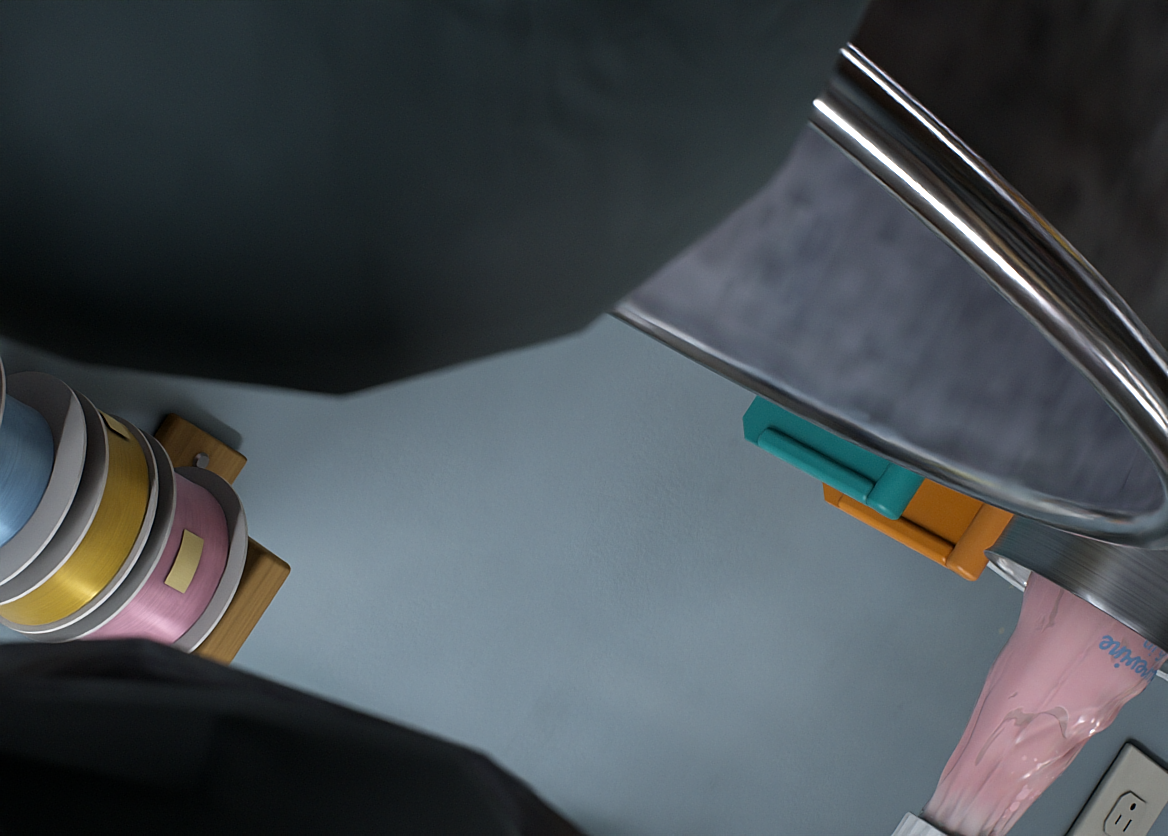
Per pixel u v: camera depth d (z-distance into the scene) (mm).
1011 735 1130
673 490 1343
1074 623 1122
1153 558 1101
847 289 378
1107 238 226
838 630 1463
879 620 1481
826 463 1221
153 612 1043
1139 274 232
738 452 1362
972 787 1133
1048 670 1125
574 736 1367
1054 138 217
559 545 1309
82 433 1000
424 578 1263
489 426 1252
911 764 1549
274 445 1179
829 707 1483
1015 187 215
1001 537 1147
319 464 1199
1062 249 211
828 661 1468
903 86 199
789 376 381
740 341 388
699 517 1362
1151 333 225
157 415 1135
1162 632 1102
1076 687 1124
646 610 1364
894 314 371
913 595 1491
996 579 1532
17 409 1000
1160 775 1702
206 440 1144
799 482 1398
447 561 1268
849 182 383
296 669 1236
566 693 1351
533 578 1307
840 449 1224
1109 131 221
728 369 389
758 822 1483
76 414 1007
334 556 1224
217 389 1149
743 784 1463
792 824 1503
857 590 1460
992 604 1538
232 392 1154
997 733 1132
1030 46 212
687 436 1335
